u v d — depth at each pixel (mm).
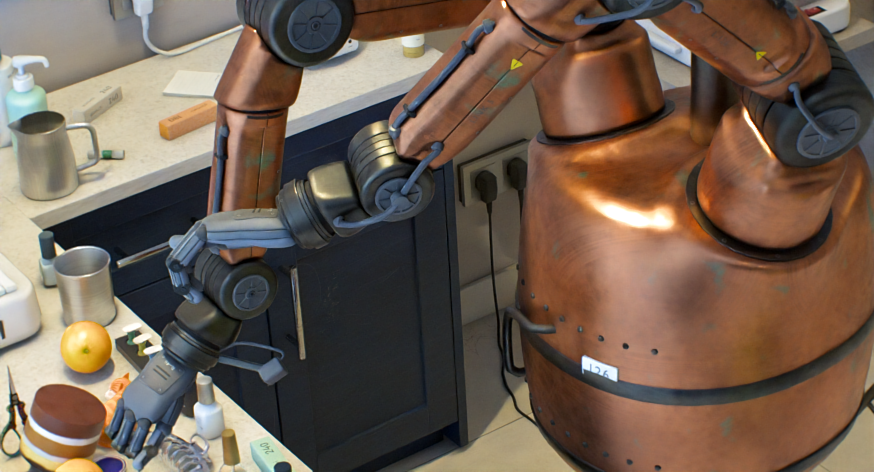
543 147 2341
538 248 2291
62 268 2762
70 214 3045
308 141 3263
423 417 3655
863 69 3986
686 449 2281
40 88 3109
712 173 2159
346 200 1933
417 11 2216
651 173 2254
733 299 2184
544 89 2333
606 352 2251
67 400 2463
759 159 2115
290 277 3300
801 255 2175
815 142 2070
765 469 2322
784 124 2041
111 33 3369
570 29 1850
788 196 2111
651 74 2334
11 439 2565
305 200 1941
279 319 3375
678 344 2211
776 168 2106
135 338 2678
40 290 2845
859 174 2277
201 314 2268
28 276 2876
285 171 3269
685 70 3629
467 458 3734
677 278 2182
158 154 3143
